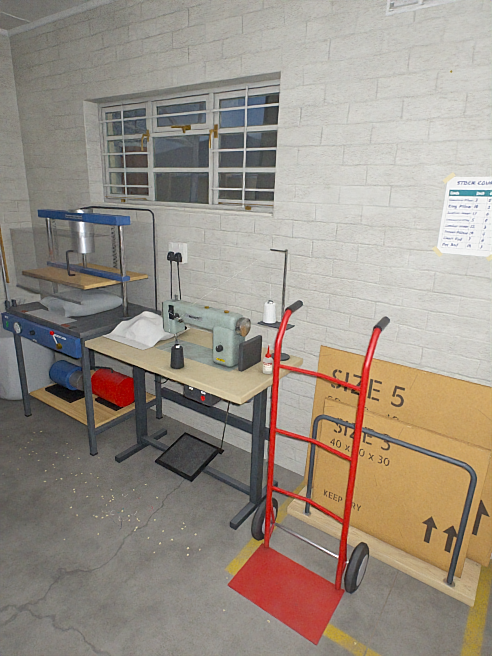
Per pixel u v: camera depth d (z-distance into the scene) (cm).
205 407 244.4
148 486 229.4
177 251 252.4
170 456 234.6
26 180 334.9
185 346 221.3
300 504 214.4
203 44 213.9
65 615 158.8
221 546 192.2
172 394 258.8
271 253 219.6
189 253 252.8
